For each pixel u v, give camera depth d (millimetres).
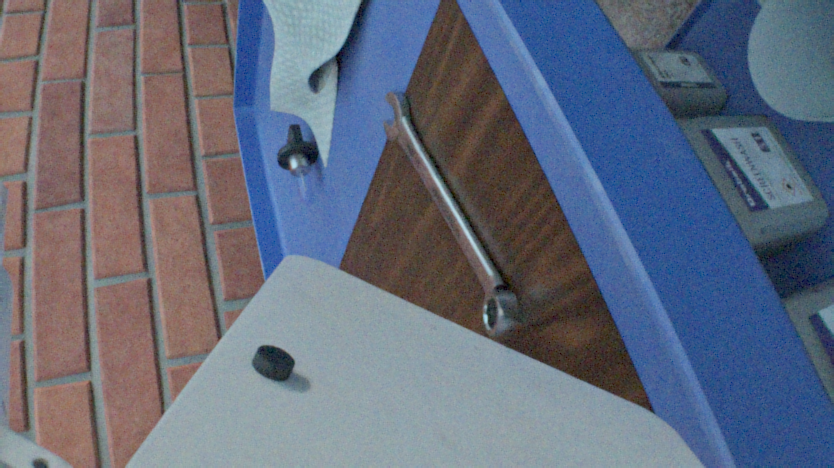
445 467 54
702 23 836
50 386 546
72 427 531
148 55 816
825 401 100
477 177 214
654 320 101
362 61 321
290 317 70
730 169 645
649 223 110
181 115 776
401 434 56
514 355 97
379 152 312
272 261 621
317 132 429
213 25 887
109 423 547
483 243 216
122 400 564
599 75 132
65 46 782
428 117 247
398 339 80
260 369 54
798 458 91
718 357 97
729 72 806
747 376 97
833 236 682
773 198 644
